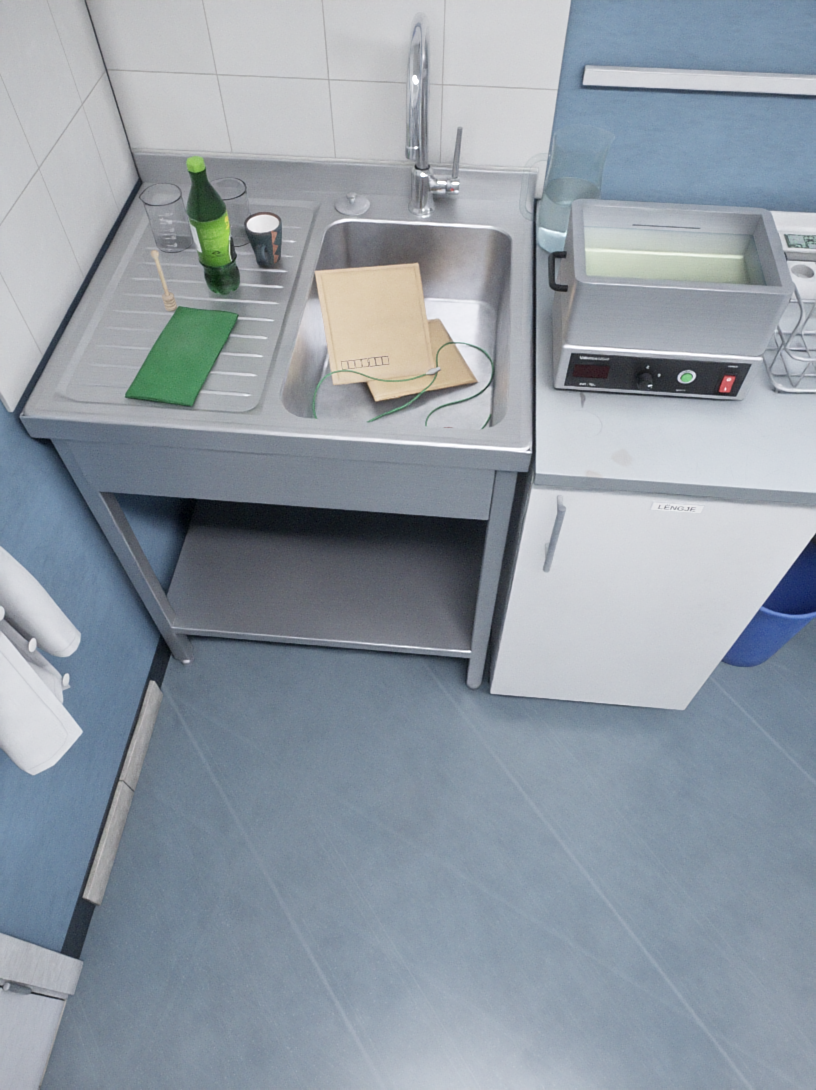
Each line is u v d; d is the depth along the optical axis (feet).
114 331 4.213
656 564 4.248
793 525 3.858
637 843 5.493
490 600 4.994
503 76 4.305
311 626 5.749
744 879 5.356
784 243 4.620
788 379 3.967
